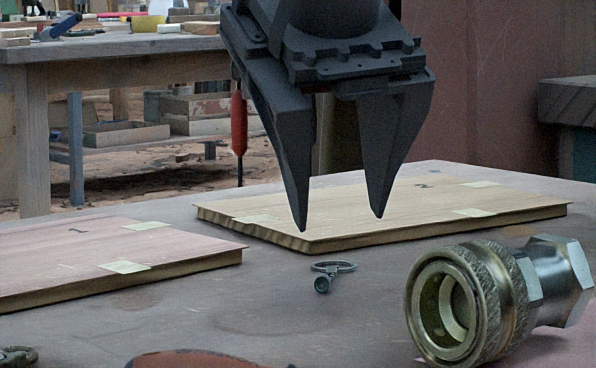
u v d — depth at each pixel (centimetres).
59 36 365.6
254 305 73.0
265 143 800.7
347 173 120.0
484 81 138.2
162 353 54.4
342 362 62.1
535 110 144.2
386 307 72.1
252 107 654.8
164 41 372.8
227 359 53.9
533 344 64.4
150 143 612.3
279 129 69.5
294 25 71.1
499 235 91.4
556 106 141.1
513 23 140.3
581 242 88.6
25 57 344.2
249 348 64.6
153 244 84.0
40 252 81.8
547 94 141.9
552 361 61.5
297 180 71.9
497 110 140.0
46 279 74.5
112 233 87.6
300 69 68.9
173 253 81.2
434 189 103.8
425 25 141.5
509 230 92.9
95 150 592.2
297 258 84.9
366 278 79.1
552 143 146.8
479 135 138.5
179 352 54.3
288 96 70.2
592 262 82.5
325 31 70.4
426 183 106.7
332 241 86.2
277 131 69.6
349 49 70.4
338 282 78.2
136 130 611.6
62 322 69.7
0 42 345.4
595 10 154.6
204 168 700.1
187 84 974.7
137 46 367.0
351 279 78.9
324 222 90.7
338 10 69.7
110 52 361.4
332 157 224.6
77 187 587.4
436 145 142.1
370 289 76.4
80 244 84.1
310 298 74.5
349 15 70.0
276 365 61.9
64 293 74.0
